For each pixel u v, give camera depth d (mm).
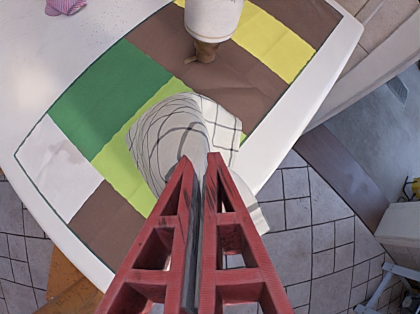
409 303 694
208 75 286
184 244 52
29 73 276
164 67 285
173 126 106
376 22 362
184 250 51
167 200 64
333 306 1040
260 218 89
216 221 56
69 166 256
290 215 1128
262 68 293
